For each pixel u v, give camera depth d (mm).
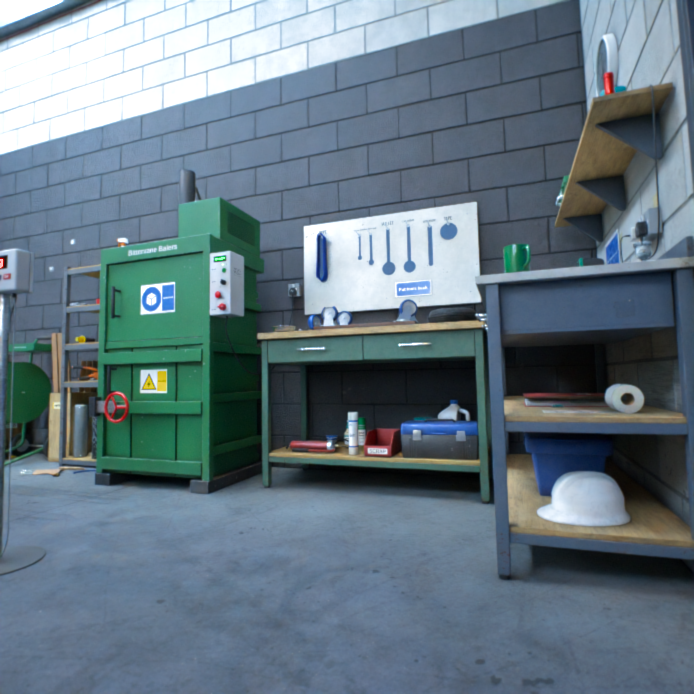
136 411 2692
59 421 3590
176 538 1801
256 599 1289
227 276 2546
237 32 3592
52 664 1000
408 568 1479
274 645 1063
